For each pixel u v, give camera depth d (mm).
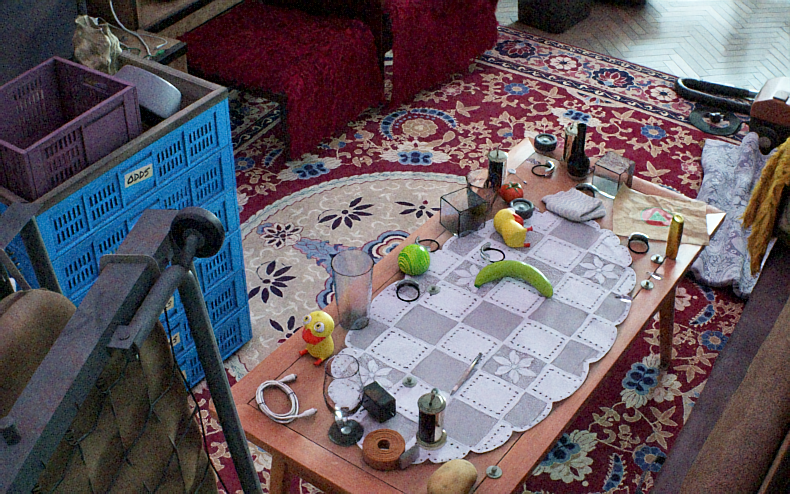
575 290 2281
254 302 3017
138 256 903
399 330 2173
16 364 916
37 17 2867
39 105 2317
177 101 2361
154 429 976
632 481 2495
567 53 4282
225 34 3544
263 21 3623
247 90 3497
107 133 2171
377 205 3401
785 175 2445
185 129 2328
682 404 2701
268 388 2042
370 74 3710
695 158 3657
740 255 3095
